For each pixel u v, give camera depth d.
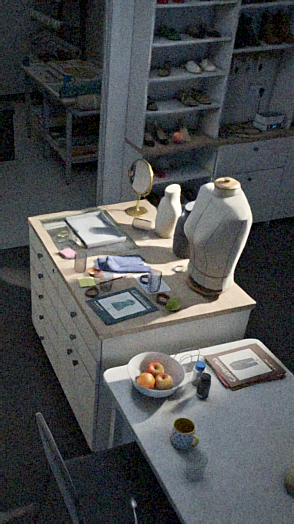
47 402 3.284
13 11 7.893
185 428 2.092
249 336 3.729
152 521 2.132
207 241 2.390
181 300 2.575
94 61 6.696
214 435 2.113
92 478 2.307
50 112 6.791
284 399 2.255
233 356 2.452
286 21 4.120
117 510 2.176
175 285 2.678
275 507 1.853
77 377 2.879
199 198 2.494
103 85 4.212
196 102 4.254
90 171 6.171
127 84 4.209
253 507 1.856
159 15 3.965
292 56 4.272
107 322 2.447
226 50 4.001
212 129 4.354
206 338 2.607
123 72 4.147
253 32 4.230
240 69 4.377
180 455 2.041
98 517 2.148
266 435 2.105
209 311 2.498
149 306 2.535
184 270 2.787
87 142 6.052
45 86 5.812
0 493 2.779
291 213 4.922
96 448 2.872
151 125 4.449
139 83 4.026
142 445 2.087
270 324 3.829
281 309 3.966
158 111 4.096
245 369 2.381
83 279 2.729
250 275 4.342
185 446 2.047
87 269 2.822
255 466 1.991
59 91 5.411
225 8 3.925
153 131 4.484
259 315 3.916
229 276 2.520
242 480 1.944
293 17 4.189
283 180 4.682
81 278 2.737
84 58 6.722
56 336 3.172
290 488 1.879
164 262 2.855
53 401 3.290
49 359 3.471
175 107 4.165
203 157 4.553
